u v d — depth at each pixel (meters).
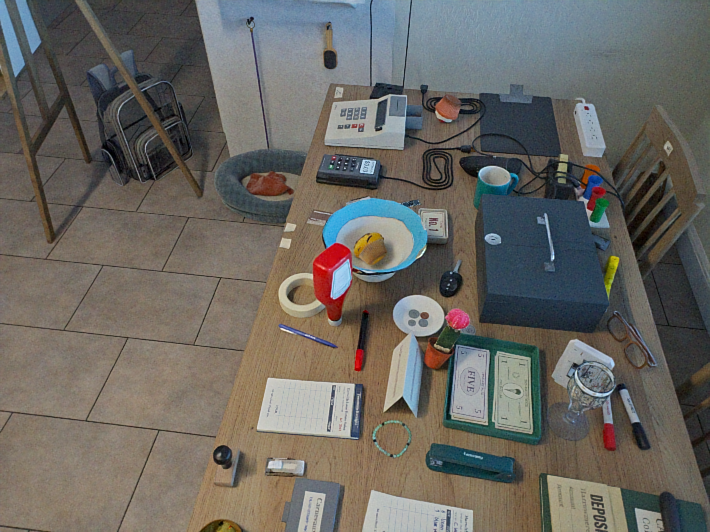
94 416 1.818
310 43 2.253
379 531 0.878
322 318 1.164
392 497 0.913
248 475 0.939
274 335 1.134
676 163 1.380
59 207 2.510
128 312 2.107
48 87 3.206
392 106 1.602
